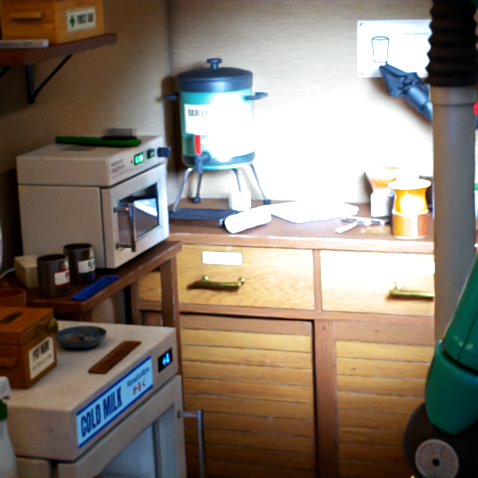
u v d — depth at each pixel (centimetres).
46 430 223.0
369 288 338.7
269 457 361.8
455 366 150.4
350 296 340.8
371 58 370.2
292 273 344.5
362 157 377.4
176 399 263.1
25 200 298.0
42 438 223.6
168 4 385.6
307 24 373.9
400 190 333.0
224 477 367.7
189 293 355.0
